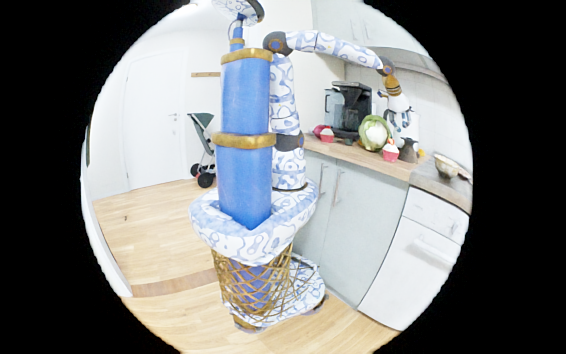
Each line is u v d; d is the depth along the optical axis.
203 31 2.166
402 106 0.491
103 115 1.643
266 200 0.526
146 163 2.424
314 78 1.120
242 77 0.409
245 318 0.654
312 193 0.690
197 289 1.044
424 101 0.807
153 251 1.301
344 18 0.745
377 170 0.632
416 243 0.479
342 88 0.931
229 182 0.503
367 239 0.749
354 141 0.983
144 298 0.805
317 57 1.079
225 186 0.519
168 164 2.654
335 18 0.795
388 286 0.632
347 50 0.417
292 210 0.576
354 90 0.923
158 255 1.273
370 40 0.695
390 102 0.515
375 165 0.635
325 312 0.923
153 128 2.341
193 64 2.349
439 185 0.427
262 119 0.459
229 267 0.656
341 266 0.895
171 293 0.950
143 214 1.808
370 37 0.684
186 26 1.809
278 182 0.685
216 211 0.543
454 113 0.599
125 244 1.267
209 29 2.205
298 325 0.843
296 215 0.573
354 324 0.791
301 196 0.657
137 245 1.312
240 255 0.477
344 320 0.839
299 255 1.082
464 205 0.319
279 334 0.781
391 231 0.645
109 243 1.173
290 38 0.422
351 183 0.784
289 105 0.575
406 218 0.566
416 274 0.513
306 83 1.098
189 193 2.411
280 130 0.622
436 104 0.729
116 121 1.884
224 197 0.536
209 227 0.492
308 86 1.113
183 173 2.843
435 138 0.811
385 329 0.655
